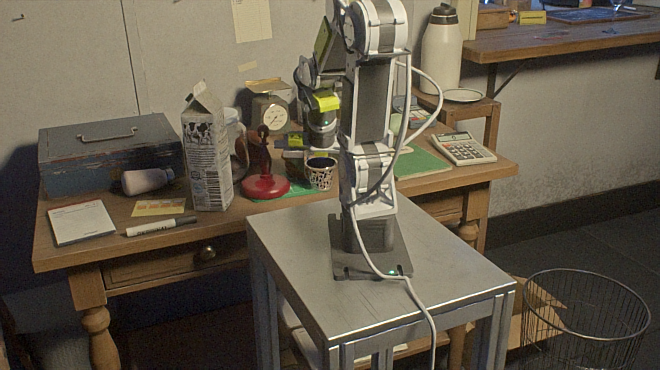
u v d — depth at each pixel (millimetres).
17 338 1406
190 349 1595
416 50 1963
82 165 1249
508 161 1411
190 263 1224
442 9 1782
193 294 1866
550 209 2513
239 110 1680
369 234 941
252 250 1099
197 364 1542
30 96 1456
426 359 1868
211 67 1600
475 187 1428
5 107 1445
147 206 1219
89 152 1260
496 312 903
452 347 1664
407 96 797
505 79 2156
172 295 1832
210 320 1708
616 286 2220
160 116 1484
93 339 1206
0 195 1522
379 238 946
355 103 870
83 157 1360
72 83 1481
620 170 2603
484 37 2014
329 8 876
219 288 1895
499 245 2480
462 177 1339
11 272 1613
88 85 1497
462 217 1475
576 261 2382
